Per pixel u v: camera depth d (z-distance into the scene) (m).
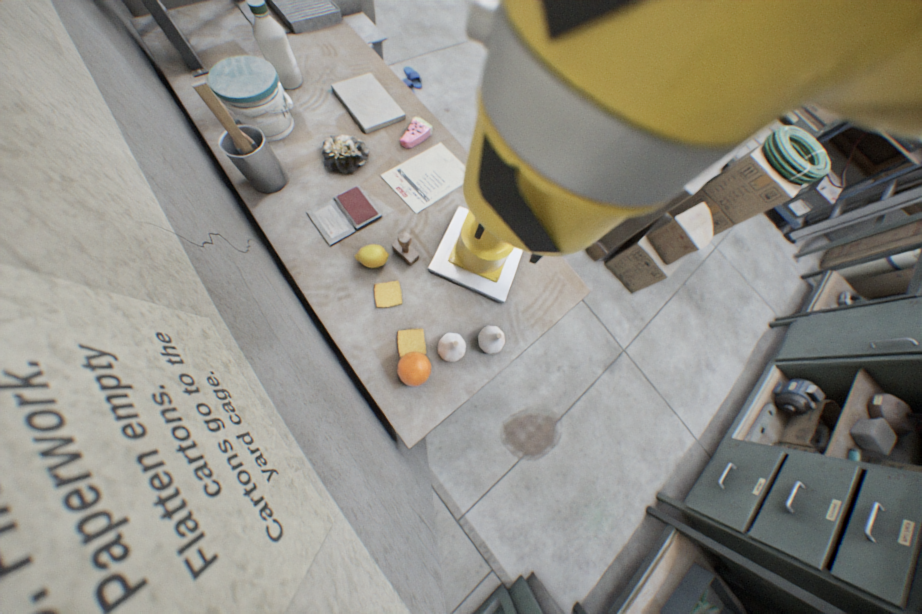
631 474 1.352
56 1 0.309
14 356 0.081
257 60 0.528
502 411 1.346
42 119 0.161
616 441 1.390
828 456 0.964
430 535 0.333
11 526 0.060
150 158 0.288
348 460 0.269
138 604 0.071
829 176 1.876
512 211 0.084
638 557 1.239
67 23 0.299
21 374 0.080
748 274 1.916
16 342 0.083
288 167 0.595
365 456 0.319
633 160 0.052
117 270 0.146
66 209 0.138
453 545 1.142
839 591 0.711
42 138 0.152
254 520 0.125
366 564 0.181
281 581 0.116
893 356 1.080
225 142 0.481
